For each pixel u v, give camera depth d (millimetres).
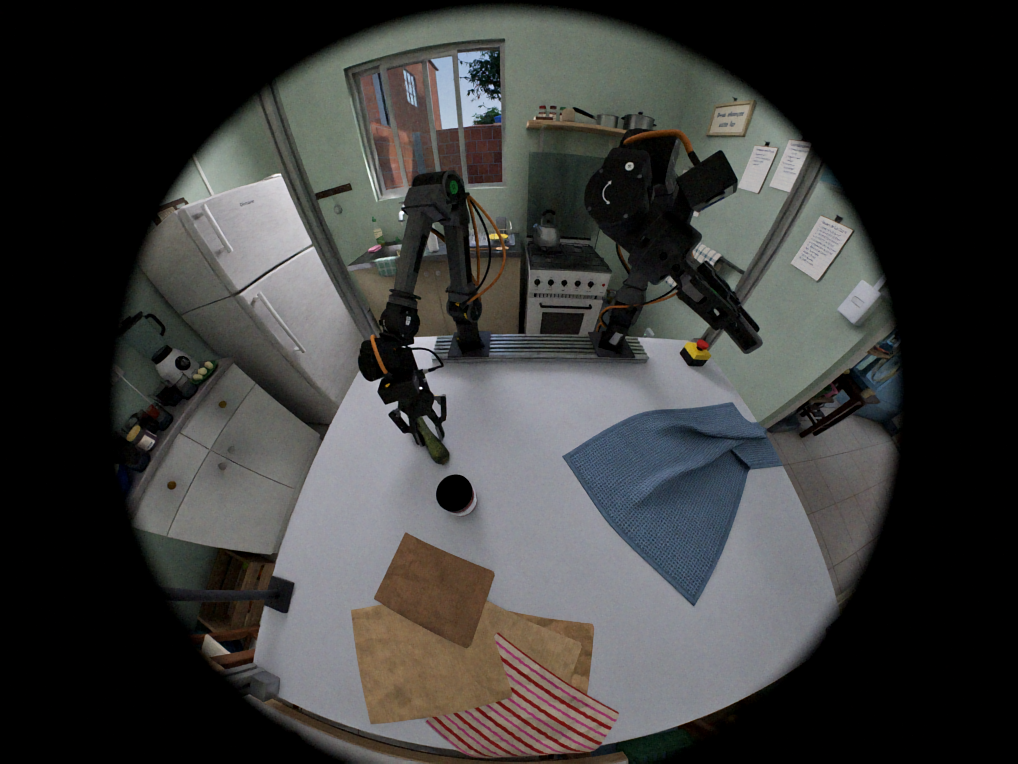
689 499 400
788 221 320
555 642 271
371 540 369
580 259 1300
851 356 385
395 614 294
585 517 397
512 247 1270
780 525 337
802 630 197
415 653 258
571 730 183
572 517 399
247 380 813
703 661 220
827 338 435
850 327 355
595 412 549
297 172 299
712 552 330
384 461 473
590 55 616
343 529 378
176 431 482
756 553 314
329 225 1374
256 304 677
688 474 434
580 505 412
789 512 349
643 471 446
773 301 622
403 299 363
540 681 234
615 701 207
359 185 1183
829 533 811
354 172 1109
